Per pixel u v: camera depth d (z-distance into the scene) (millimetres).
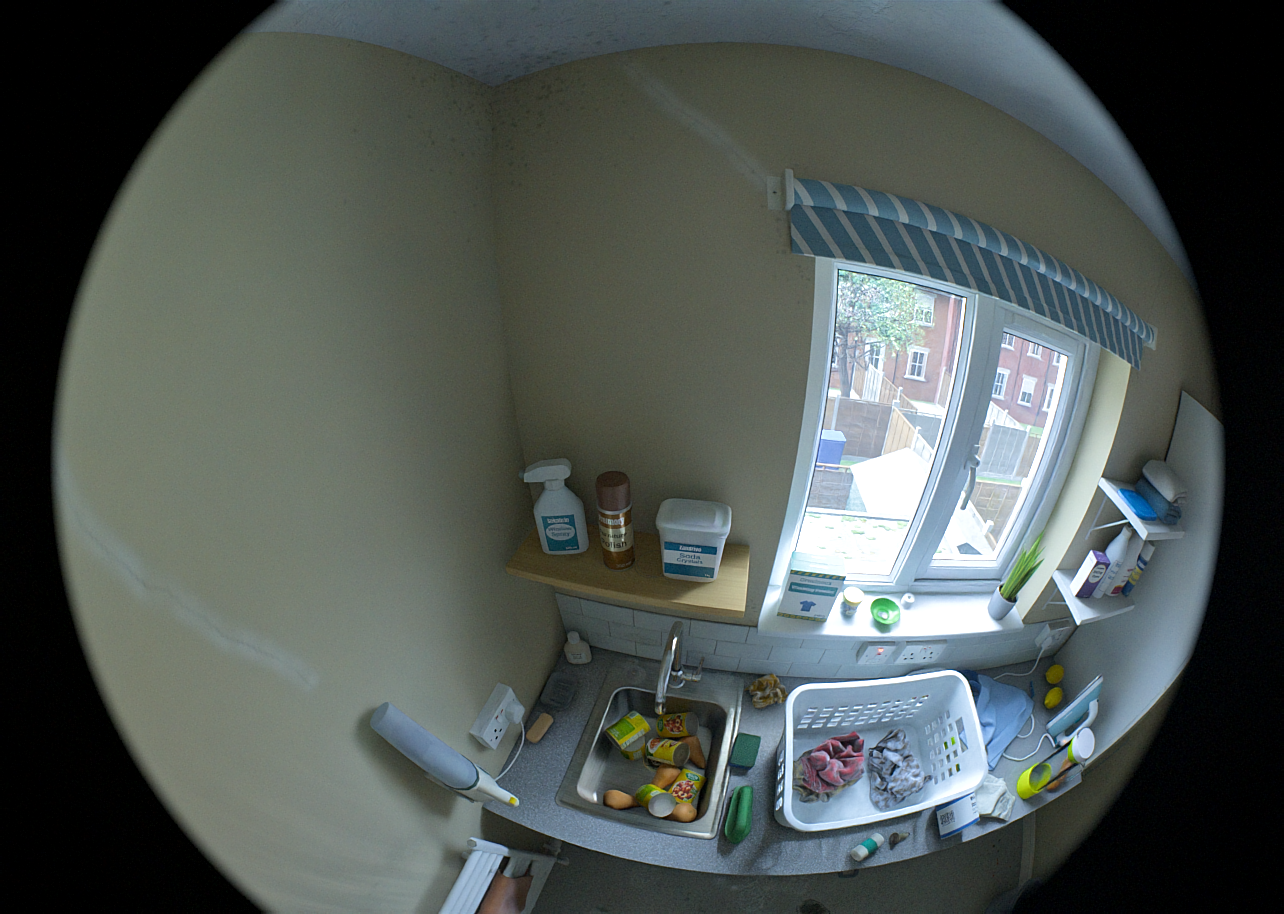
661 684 668
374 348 397
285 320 258
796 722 743
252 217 168
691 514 654
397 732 366
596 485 639
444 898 345
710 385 627
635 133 445
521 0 181
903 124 306
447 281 503
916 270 416
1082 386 433
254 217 170
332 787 254
